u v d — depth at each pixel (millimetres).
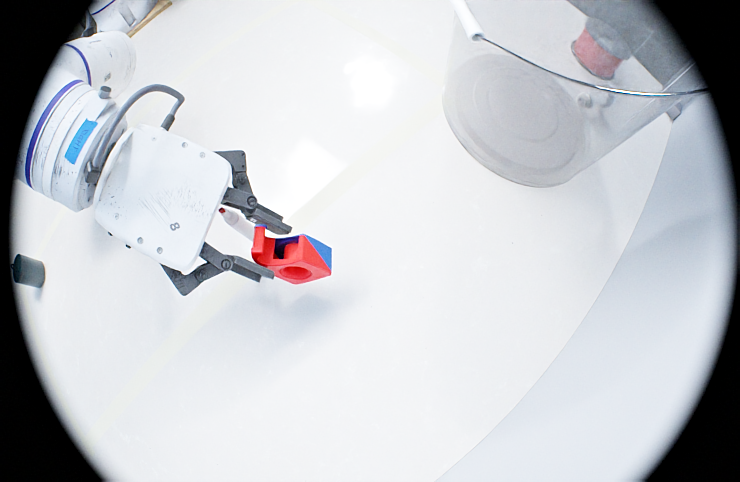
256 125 435
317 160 420
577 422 217
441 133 429
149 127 205
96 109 156
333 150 423
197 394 345
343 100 443
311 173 415
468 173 414
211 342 363
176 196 218
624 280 330
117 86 262
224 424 336
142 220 201
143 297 375
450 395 348
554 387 302
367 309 374
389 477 321
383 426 339
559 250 388
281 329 368
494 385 349
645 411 150
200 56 480
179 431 329
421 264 386
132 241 198
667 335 186
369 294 378
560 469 182
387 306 375
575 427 214
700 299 166
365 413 343
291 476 320
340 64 461
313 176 414
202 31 501
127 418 327
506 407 341
